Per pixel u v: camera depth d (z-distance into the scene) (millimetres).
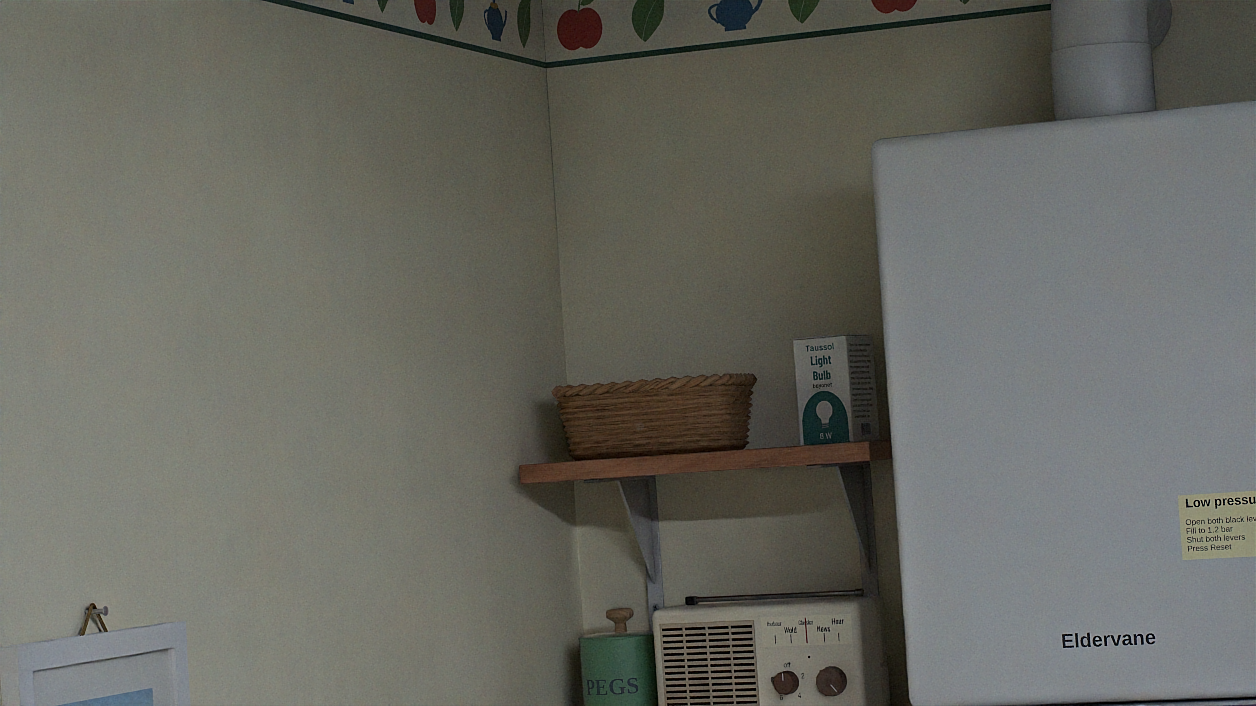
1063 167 2987
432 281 3178
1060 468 2985
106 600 2537
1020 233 3001
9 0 2469
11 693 2379
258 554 2785
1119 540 2965
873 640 3239
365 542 2988
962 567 3018
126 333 2599
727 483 3427
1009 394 3003
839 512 3382
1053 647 2986
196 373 2705
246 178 2819
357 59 3053
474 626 3210
